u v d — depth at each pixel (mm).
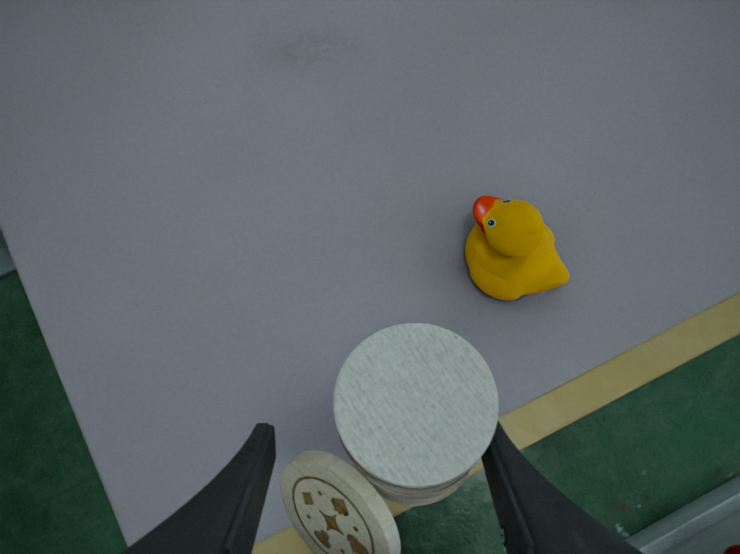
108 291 458
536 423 451
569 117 497
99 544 1129
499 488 125
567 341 463
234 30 500
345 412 123
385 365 128
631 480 1184
